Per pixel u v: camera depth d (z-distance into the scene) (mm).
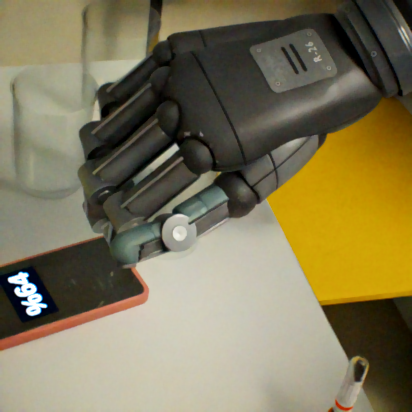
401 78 585
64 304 804
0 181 909
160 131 568
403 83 588
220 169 564
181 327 818
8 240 859
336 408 745
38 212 888
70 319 794
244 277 868
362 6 582
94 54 1581
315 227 1358
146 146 574
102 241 860
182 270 863
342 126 591
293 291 865
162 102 577
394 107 1568
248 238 903
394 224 1383
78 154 951
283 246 902
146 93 584
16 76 1022
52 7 1504
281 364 806
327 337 833
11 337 773
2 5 1477
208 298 845
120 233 560
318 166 1454
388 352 1816
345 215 1386
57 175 926
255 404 774
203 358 799
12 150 941
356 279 1303
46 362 774
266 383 790
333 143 1494
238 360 802
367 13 578
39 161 936
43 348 783
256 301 850
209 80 569
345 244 1342
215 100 563
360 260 1323
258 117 562
